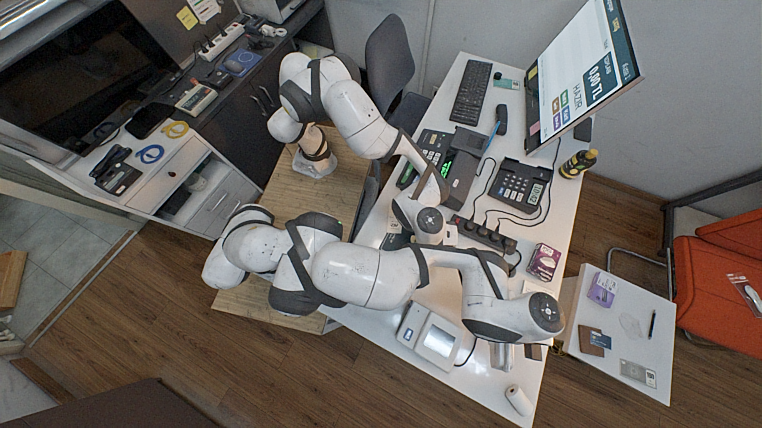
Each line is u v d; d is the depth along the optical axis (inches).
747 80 40.27
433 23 55.08
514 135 42.95
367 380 53.05
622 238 64.98
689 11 36.87
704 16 36.62
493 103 45.95
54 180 50.50
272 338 56.42
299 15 58.66
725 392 51.56
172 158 44.08
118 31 37.41
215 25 53.71
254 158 62.02
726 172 53.77
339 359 54.65
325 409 51.11
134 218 64.44
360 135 21.38
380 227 36.46
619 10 30.32
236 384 52.98
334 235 19.61
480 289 18.97
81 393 52.57
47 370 54.30
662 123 51.32
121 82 40.07
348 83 20.33
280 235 19.31
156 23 44.76
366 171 46.10
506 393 27.85
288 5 56.45
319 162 42.62
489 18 49.38
